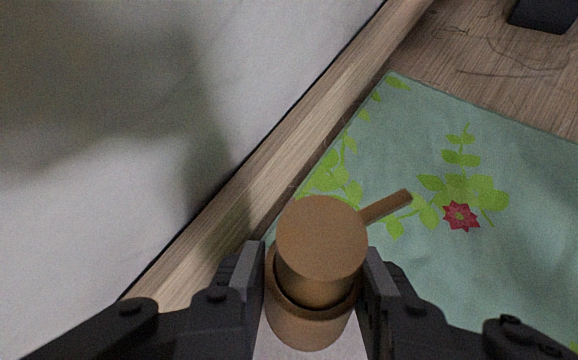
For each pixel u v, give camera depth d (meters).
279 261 0.101
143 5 0.146
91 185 0.166
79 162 0.155
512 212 0.341
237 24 0.200
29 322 0.178
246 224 0.304
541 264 0.316
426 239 0.325
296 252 0.096
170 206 0.228
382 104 0.412
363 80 0.407
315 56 0.310
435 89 0.425
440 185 0.355
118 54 0.146
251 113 0.260
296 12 0.248
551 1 0.461
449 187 0.354
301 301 0.109
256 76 0.242
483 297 0.300
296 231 0.099
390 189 0.352
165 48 0.164
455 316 0.291
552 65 0.446
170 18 0.159
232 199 0.264
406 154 0.374
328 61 0.341
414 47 0.466
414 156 0.373
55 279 0.177
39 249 0.161
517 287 0.305
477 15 0.498
